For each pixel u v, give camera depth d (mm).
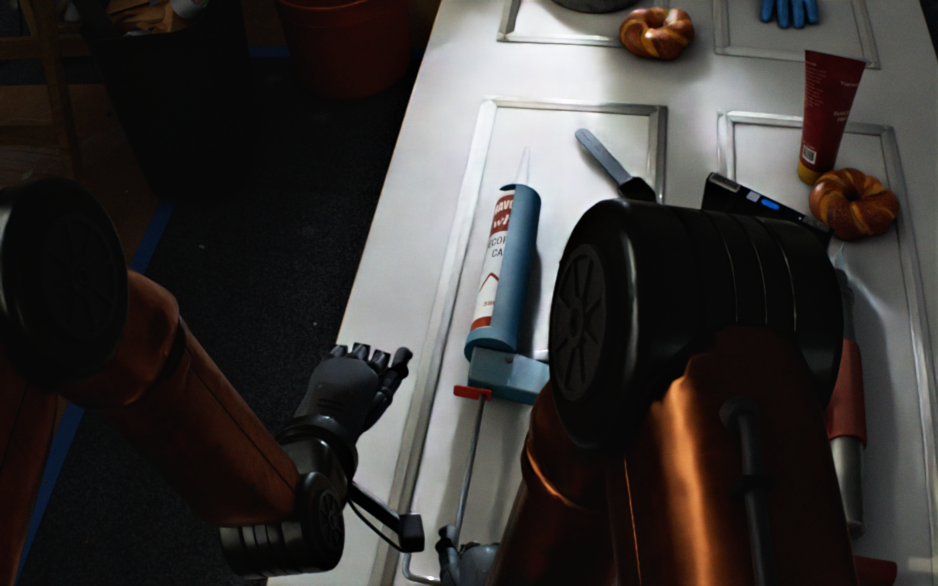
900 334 1119
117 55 2143
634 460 362
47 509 1956
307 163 2538
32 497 431
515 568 501
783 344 359
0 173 2641
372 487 1057
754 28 1505
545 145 1366
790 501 323
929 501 978
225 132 2358
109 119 2736
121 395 530
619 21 1535
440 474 1061
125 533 1911
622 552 363
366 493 785
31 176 2617
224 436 604
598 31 1522
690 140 1351
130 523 1925
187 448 584
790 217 1069
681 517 329
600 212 392
